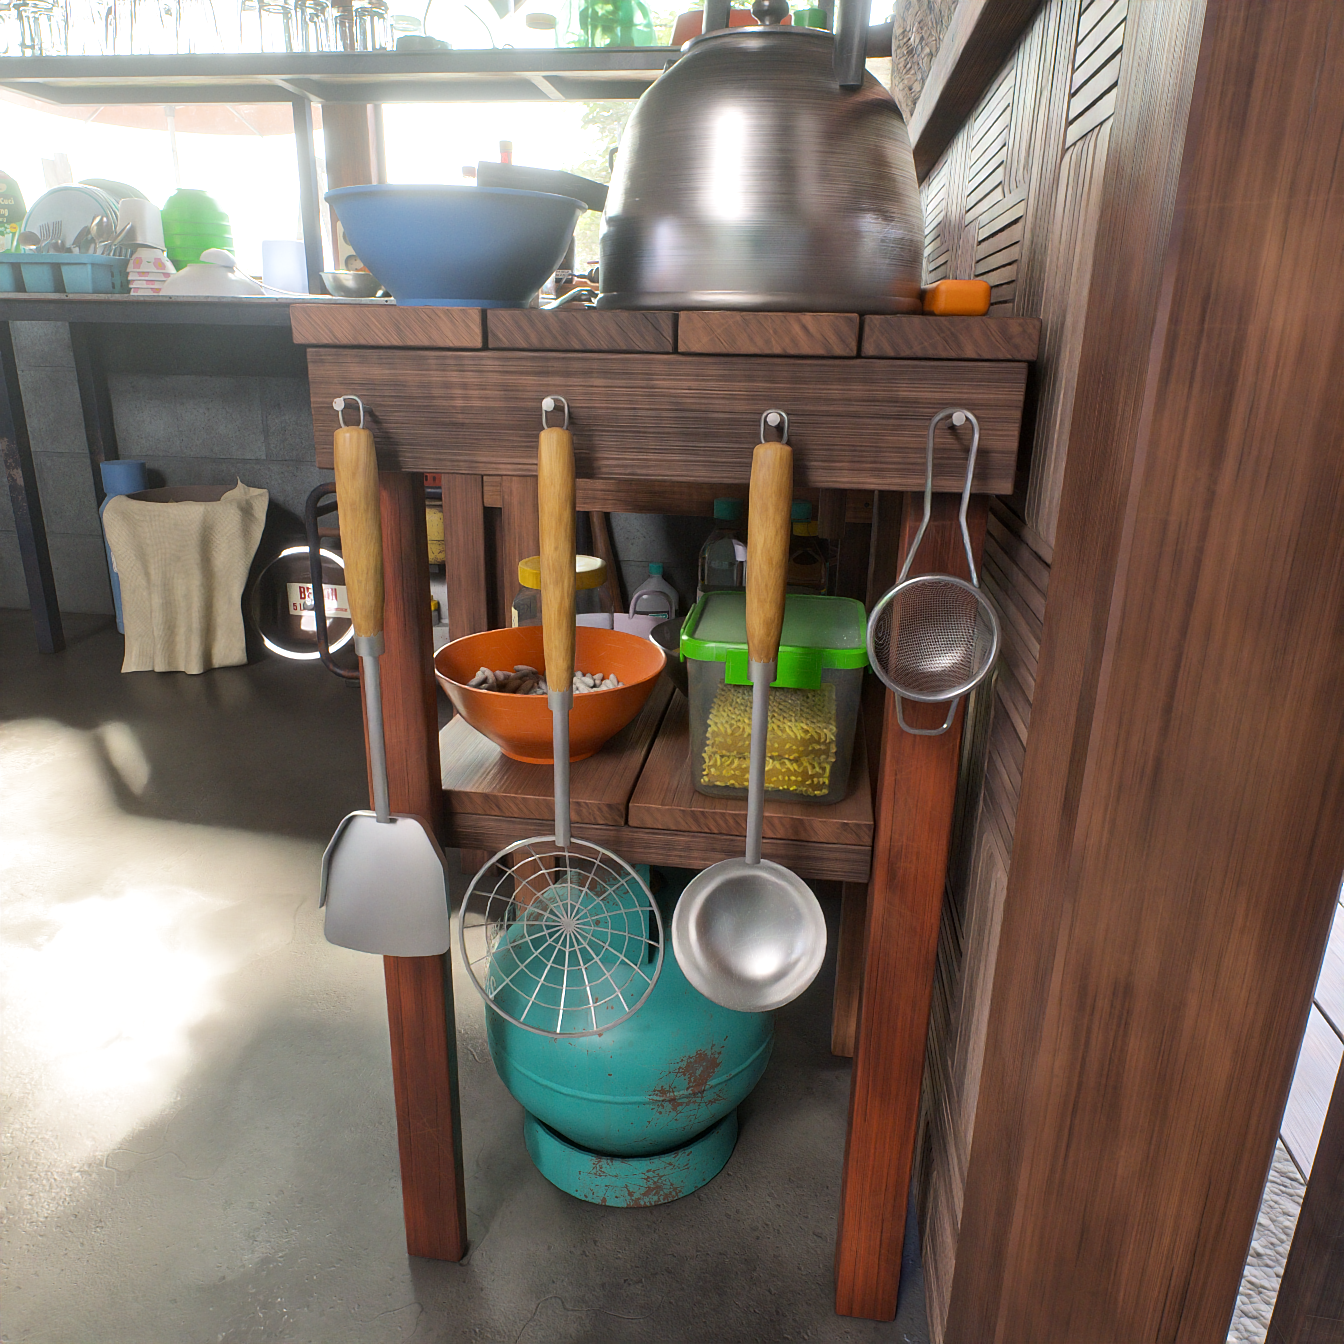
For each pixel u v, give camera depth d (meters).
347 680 2.107
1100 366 0.449
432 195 0.551
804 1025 1.105
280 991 1.144
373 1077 1.016
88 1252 0.819
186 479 2.457
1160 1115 0.462
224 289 1.993
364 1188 0.885
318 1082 1.007
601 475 0.581
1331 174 0.341
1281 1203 0.888
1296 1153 0.944
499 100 2.069
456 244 0.569
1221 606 0.389
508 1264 0.815
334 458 0.569
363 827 0.655
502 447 0.584
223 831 1.502
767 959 0.640
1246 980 0.436
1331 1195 0.431
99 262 2.030
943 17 0.854
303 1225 0.847
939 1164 0.754
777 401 0.556
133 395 2.410
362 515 0.574
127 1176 0.892
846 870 0.685
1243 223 0.349
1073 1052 0.458
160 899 1.322
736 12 1.816
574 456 0.580
